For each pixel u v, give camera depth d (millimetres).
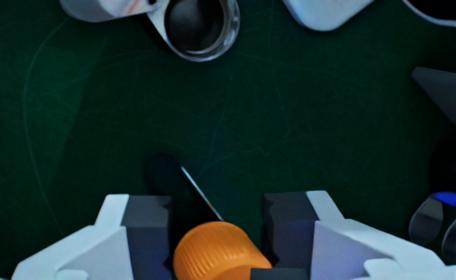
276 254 88
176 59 137
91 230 75
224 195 157
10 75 113
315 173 173
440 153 197
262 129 157
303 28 154
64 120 125
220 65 144
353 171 181
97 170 134
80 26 120
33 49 115
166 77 137
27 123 119
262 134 158
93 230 75
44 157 124
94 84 127
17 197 122
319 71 162
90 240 71
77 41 121
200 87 143
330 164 175
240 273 74
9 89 114
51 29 116
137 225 80
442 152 196
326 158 173
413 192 201
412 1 115
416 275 55
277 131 160
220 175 155
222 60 144
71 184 131
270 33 149
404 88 182
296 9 144
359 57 168
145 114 137
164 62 135
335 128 172
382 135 183
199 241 81
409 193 200
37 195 126
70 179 130
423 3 111
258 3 144
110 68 128
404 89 183
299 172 169
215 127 149
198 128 147
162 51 134
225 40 123
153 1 111
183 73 139
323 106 167
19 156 120
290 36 153
